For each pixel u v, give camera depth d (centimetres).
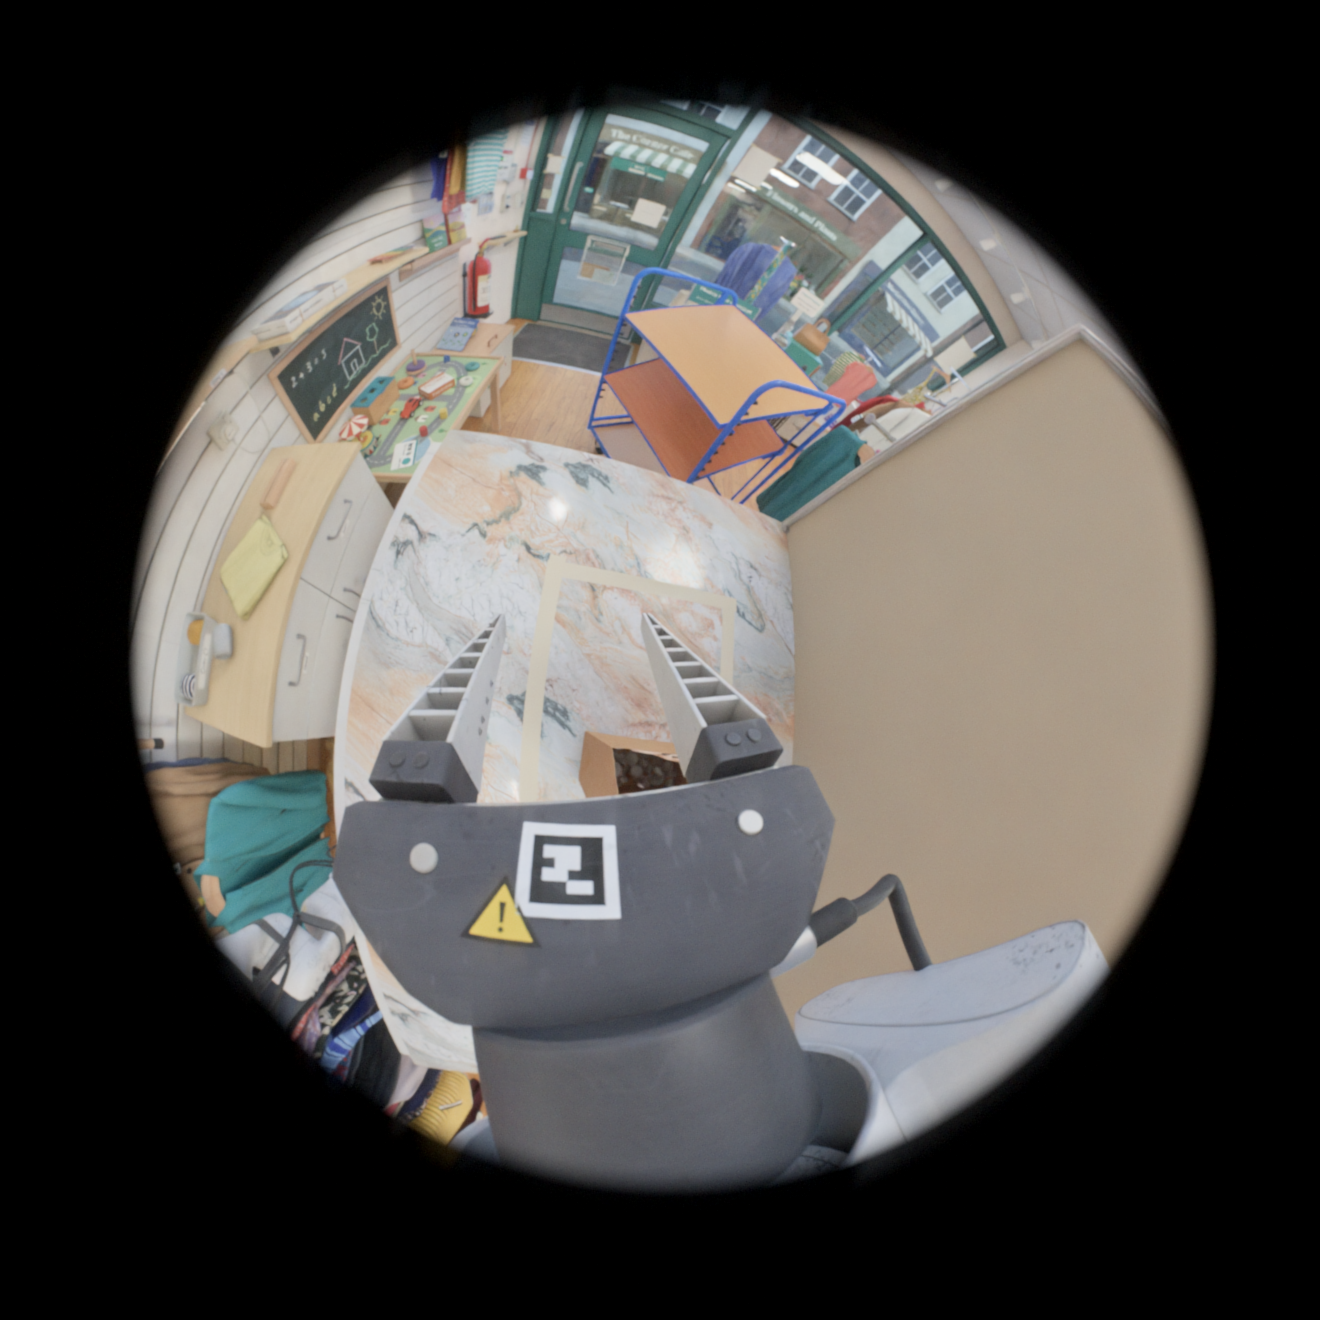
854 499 66.4
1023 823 22.5
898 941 32.9
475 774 7.4
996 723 31.6
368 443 64.8
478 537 55.0
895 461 53.6
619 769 53.4
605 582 64.9
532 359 159.3
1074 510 18.4
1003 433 27.6
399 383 73.2
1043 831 18.9
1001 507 31.4
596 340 188.4
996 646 33.4
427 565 49.6
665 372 114.5
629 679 63.2
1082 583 18.8
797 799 6.2
